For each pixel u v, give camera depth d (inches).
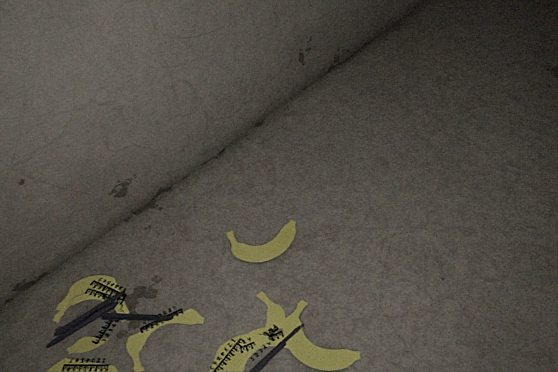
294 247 42.54
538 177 44.85
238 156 49.33
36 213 38.91
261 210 45.16
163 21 37.52
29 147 35.54
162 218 45.56
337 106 52.37
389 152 48.00
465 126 49.15
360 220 43.63
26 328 40.30
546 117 48.94
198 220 45.08
